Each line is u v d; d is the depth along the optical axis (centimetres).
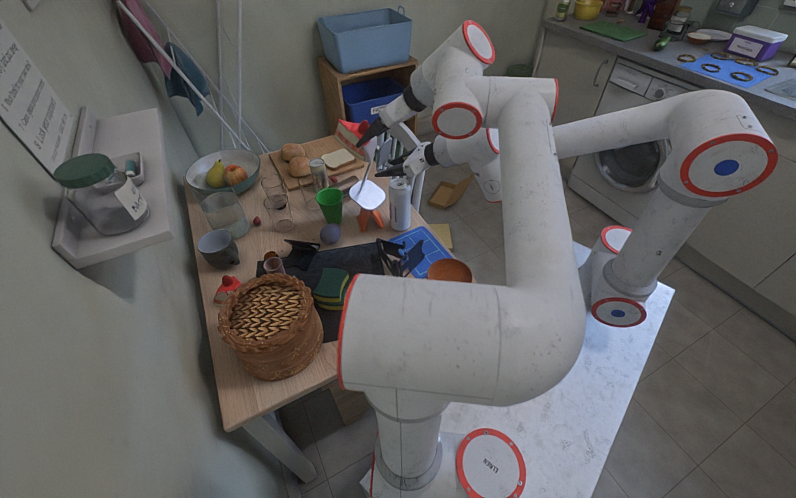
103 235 50.2
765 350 160.5
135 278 65.5
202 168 128.6
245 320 74.8
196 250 106.7
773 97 136.2
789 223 145.8
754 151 53.0
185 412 64.4
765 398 146.1
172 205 112.7
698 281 187.7
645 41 181.7
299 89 226.1
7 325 33.9
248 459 89.2
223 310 75.4
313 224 114.1
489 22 260.6
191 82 156.3
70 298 44.8
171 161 137.3
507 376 29.9
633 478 127.4
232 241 98.0
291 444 103.1
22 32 59.5
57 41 72.7
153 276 74.4
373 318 31.4
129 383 50.3
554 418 83.9
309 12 201.5
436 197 237.9
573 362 32.5
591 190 226.5
